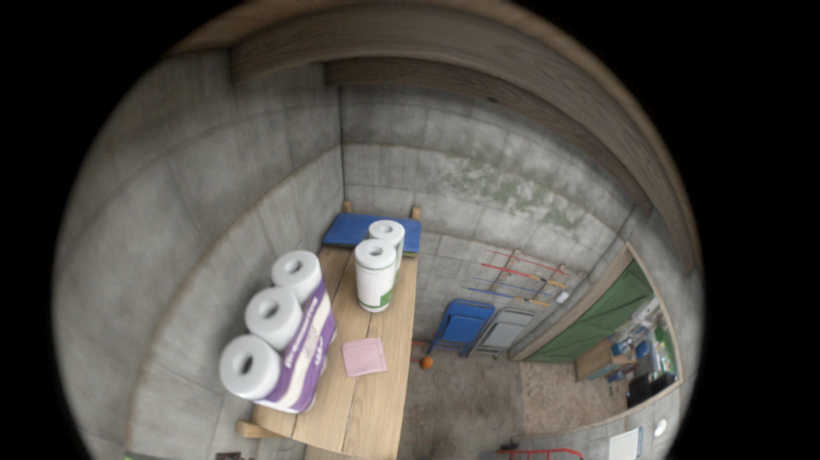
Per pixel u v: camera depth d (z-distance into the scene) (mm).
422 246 1273
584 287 1092
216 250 315
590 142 314
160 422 159
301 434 450
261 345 292
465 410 1866
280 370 303
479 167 779
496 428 1709
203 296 298
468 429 1736
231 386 246
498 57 95
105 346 76
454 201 975
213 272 318
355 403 514
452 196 956
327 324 526
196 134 159
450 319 1768
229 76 128
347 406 508
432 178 897
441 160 806
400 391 538
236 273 391
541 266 1154
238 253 385
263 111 281
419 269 1445
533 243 1036
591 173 509
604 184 498
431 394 1988
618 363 1231
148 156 90
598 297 1019
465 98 515
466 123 617
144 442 102
